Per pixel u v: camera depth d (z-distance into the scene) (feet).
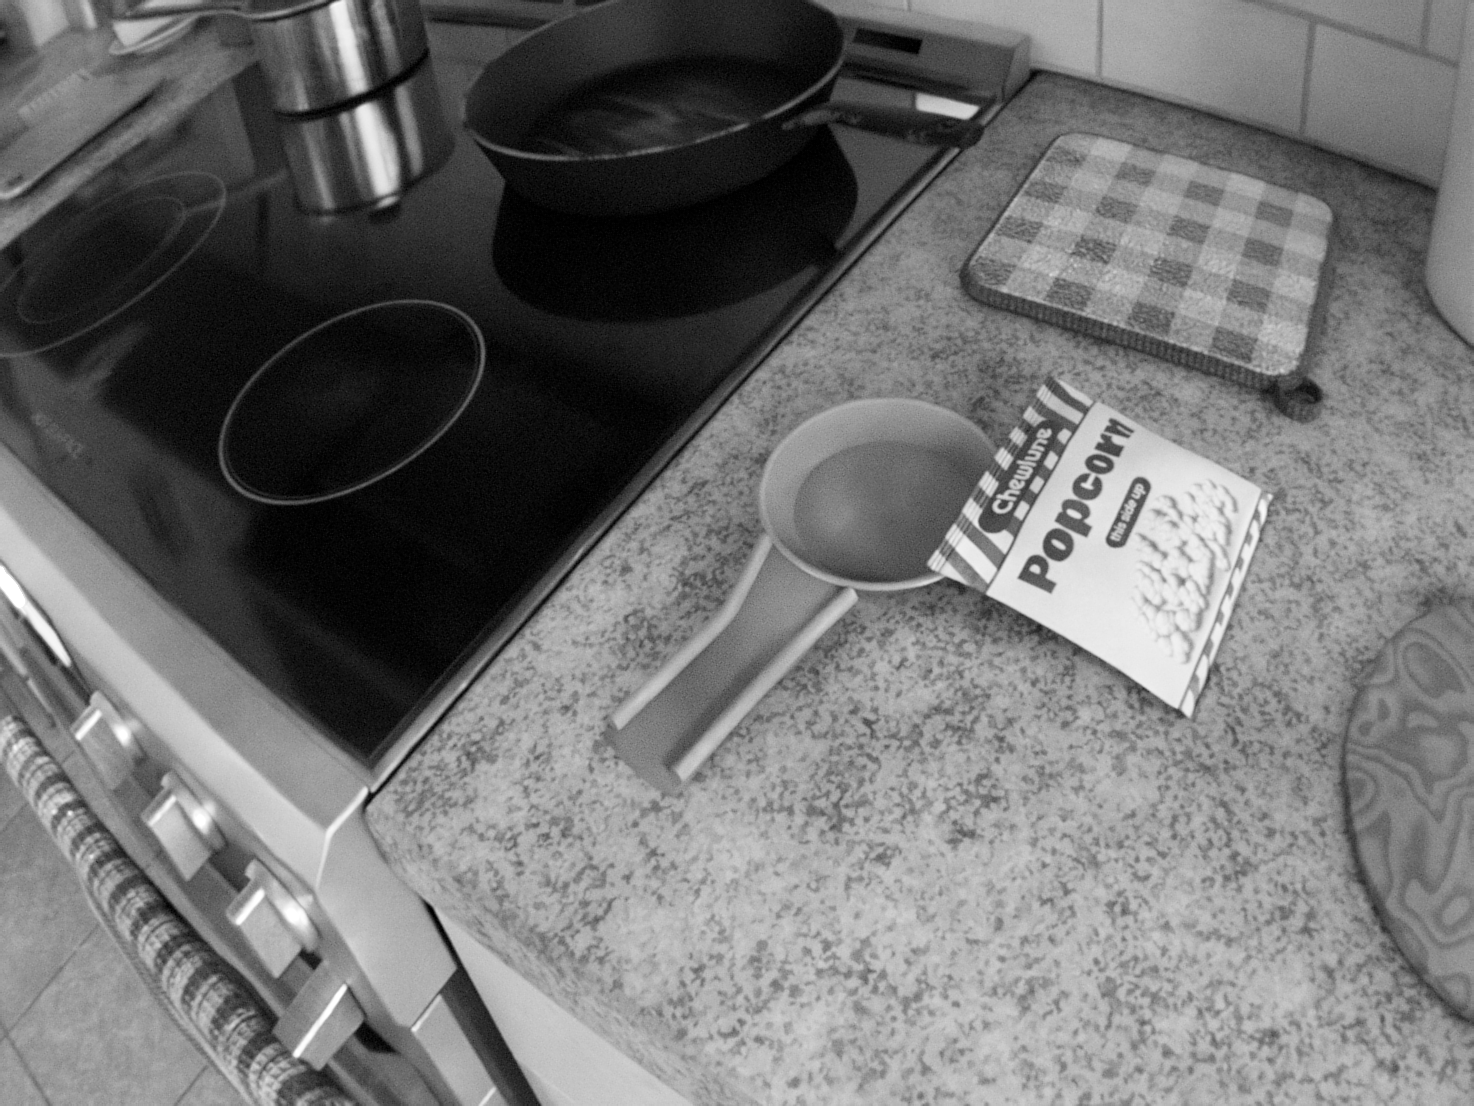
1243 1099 0.963
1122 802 1.209
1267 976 1.043
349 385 1.922
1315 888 1.096
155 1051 4.365
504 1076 1.868
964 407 1.685
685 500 1.621
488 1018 1.779
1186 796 1.201
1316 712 1.244
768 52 2.556
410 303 2.076
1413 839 1.073
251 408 1.925
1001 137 2.257
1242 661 1.311
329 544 1.645
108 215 2.705
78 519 1.821
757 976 1.133
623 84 2.596
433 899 1.352
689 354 1.840
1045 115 2.313
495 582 1.546
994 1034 1.056
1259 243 1.862
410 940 1.495
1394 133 2.009
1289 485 1.498
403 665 1.464
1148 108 2.308
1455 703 1.175
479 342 1.949
